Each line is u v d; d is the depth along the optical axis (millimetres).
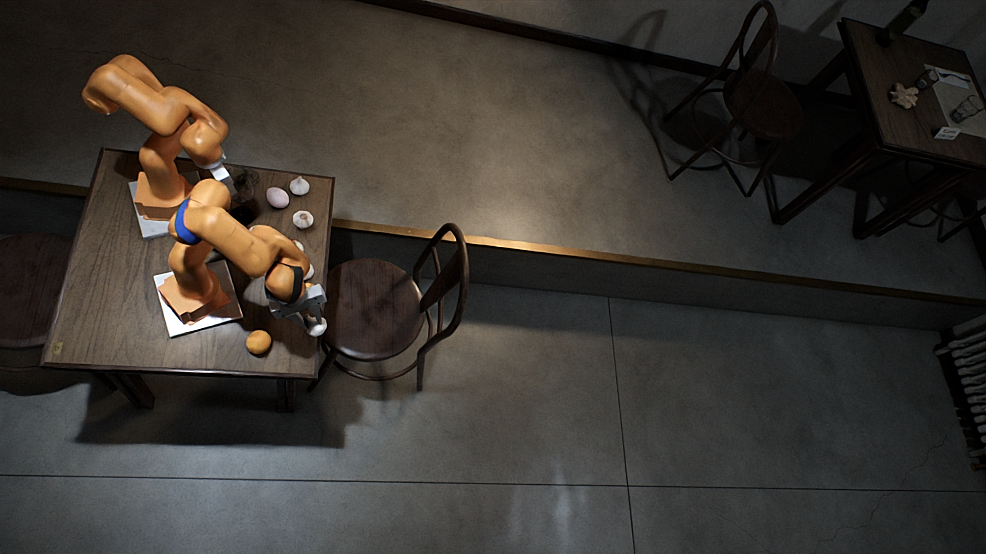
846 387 3372
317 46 2842
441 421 2664
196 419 2396
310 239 2029
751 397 3169
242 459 2383
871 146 2653
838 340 3496
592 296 3150
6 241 2035
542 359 2923
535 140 2979
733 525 2846
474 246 2658
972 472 3374
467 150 2838
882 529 3062
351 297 2300
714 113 3431
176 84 2554
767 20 2513
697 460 2933
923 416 3441
